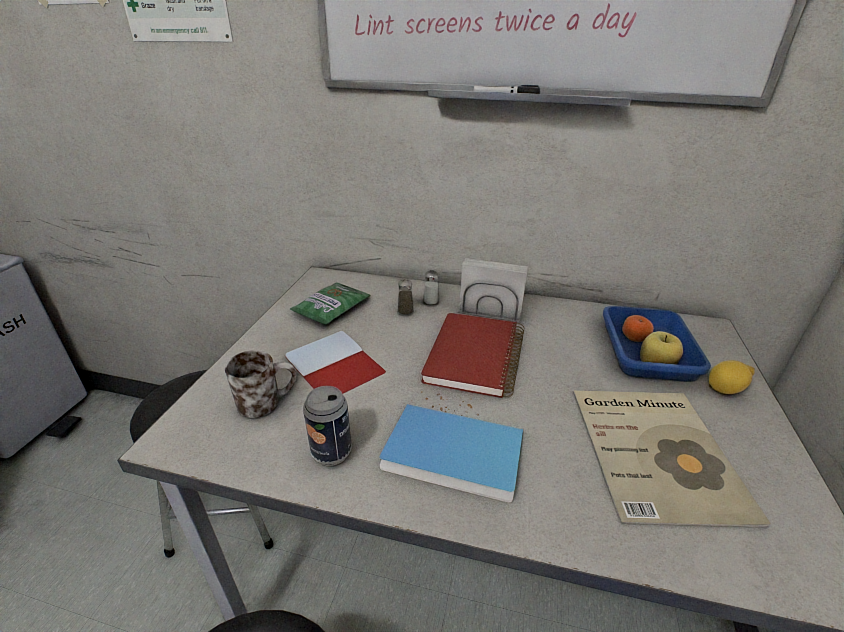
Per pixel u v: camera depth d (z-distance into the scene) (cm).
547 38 90.0
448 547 62.6
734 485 68.8
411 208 117.2
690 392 87.4
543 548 61.0
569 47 89.8
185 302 155.0
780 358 113.8
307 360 93.5
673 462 72.7
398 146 109.7
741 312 110.2
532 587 127.6
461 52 94.9
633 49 87.4
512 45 92.0
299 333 103.1
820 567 58.7
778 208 96.5
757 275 104.8
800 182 93.0
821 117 86.5
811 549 60.8
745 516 64.4
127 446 168.9
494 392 85.4
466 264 104.6
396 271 128.1
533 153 103.0
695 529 63.4
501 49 92.9
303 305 108.1
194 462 72.5
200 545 88.2
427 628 118.6
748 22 81.1
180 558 133.5
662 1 82.6
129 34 111.2
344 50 100.2
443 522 64.2
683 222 102.8
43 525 141.5
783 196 95.1
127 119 123.7
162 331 165.7
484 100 99.8
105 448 167.9
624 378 90.8
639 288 113.4
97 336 176.7
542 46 90.9
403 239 122.3
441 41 94.8
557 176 104.3
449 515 65.1
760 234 100.1
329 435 67.6
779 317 108.5
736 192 97.0
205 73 111.7
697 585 56.9
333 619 120.2
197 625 118.5
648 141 96.1
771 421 81.0
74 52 117.2
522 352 97.8
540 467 72.3
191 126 120.1
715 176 96.4
